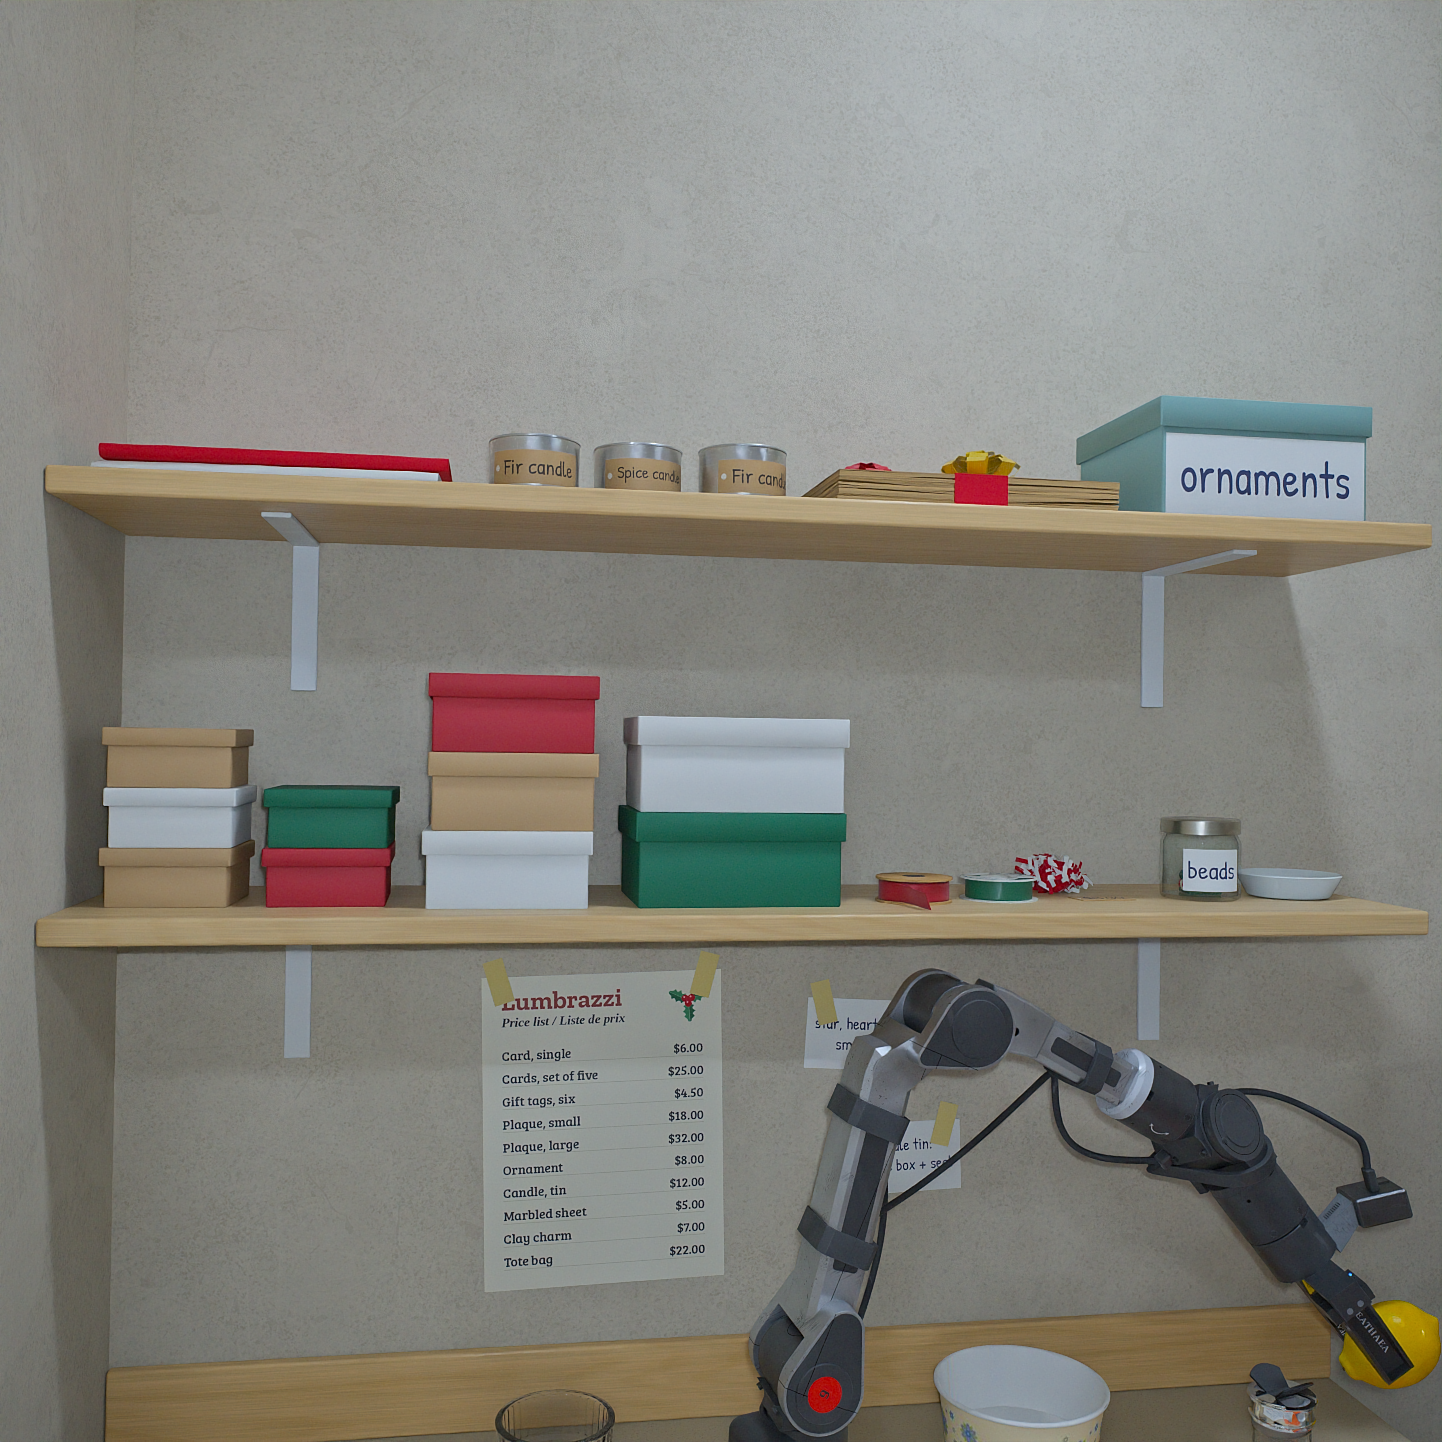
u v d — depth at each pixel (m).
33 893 0.971
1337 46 1.377
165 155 1.201
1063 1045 1.085
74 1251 1.081
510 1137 1.239
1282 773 1.361
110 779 1.034
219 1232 1.200
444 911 1.048
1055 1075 1.120
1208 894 1.204
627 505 1.041
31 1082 0.974
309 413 1.218
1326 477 1.160
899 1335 1.281
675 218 1.271
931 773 1.305
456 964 1.234
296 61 1.219
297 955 1.208
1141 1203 1.334
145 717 1.194
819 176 1.293
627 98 1.265
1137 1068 1.103
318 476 1.007
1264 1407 1.074
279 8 1.217
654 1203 1.259
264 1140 1.207
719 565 1.274
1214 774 1.350
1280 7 1.368
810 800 1.106
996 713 1.315
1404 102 1.388
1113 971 1.332
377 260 1.228
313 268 1.220
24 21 0.924
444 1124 1.231
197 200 1.205
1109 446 1.229
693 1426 1.237
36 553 0.966
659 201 1.269
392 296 1.230
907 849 1.300
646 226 1.266
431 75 1.237
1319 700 1.368
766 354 1.283
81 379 1.062
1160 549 1.180
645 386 1.265
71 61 1.025
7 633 0.911
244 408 1.209
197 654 1.201
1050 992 1.321
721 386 1.276
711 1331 1.267
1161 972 1.339
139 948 1.192
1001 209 1.320
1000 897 1.161
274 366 1.214
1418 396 1.388
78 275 1.050
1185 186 1.350
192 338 1.203
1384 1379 1.086
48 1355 1.021
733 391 1.278
